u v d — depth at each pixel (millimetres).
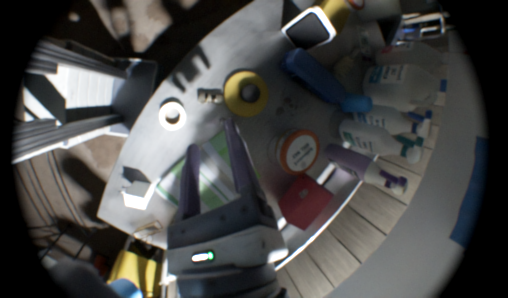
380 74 344
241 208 73
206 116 289
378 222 371
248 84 254
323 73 281
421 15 352
